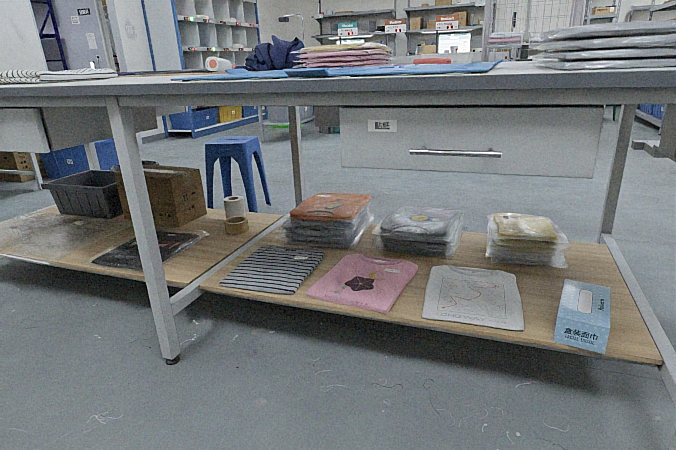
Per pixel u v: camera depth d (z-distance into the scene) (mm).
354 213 1726
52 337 1545
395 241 1633
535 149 805
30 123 1236
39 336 1554
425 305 1246
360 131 908
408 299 1309
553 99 758
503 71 834
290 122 2038
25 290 1886
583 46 735
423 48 7427
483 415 1135
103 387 1292
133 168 1153
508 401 1177
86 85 1065
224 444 1081
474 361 1335
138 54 5189
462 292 1299
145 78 1445
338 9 8052
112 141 3774
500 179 3242
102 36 6155
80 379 1329
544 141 795
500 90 782
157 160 4399
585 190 2908
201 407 1201
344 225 1703
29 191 3452
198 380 1304
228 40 6170
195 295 1446
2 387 1309
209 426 1136
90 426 1152
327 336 1486
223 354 1416
